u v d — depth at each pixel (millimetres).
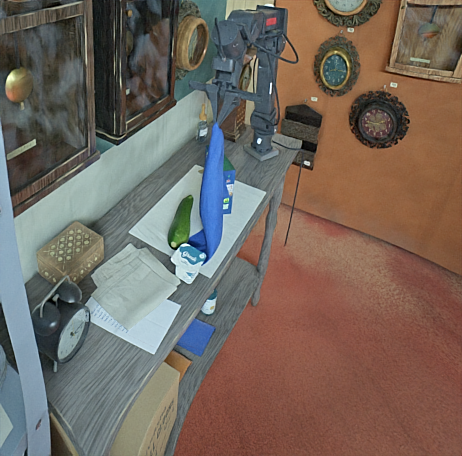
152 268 844
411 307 1589
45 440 490
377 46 1685
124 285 803
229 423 1201
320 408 1261
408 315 1559
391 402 1320
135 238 943
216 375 1325
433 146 1634
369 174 1846
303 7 1873
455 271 1745
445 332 1540
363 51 1734
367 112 1746
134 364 642
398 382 1367
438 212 1698
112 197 1075
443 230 1711
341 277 1698
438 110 1588
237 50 858
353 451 1213
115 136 840
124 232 963
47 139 786
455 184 1634
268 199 1075
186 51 1076
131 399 586
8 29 543
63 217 917
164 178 1169
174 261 806
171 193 1100
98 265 867
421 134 1648
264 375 1319
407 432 1281
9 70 672
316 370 1342
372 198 1861
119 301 765
